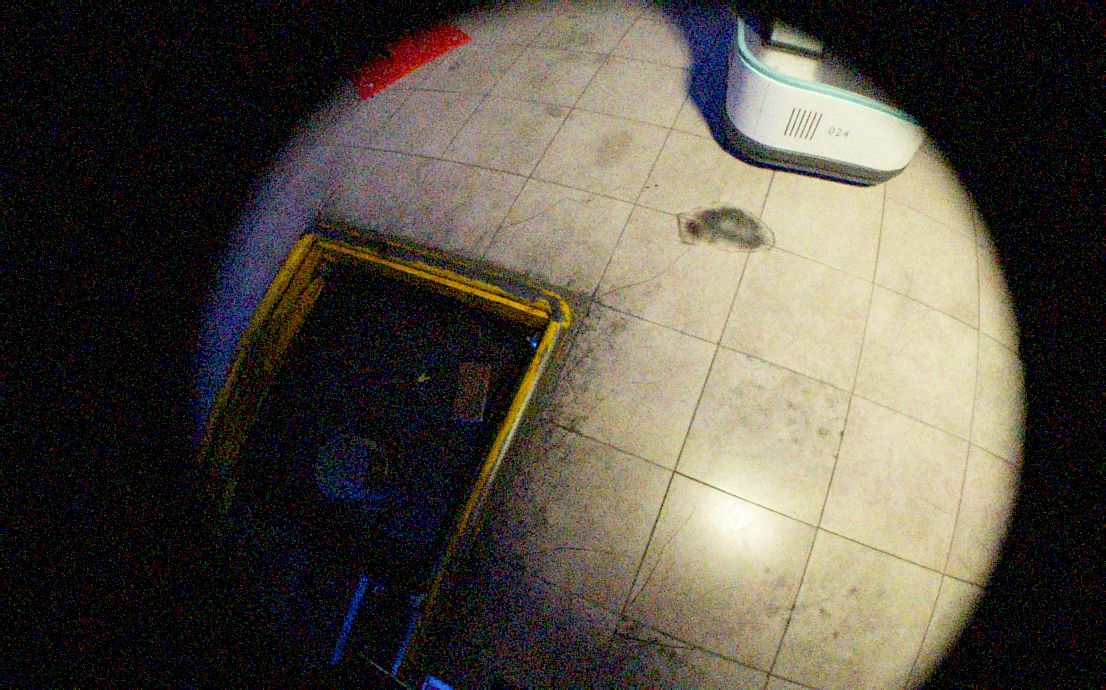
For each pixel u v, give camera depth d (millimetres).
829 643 620
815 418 721
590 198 885
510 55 1064
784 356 756
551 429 753
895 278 783
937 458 683
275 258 929
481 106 1004
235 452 868
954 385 715
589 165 912
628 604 664
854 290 782
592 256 844
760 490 696
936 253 793
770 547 671
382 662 2003
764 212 844
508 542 705
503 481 731
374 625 1813
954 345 736
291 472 909
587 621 662
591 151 924
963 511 652
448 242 884
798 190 855
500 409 851
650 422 743
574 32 1077
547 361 750
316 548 824
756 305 788
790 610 641
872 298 775
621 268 831
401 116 1028
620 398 759
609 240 852
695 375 760
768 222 837
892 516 665
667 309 799
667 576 672
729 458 715
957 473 672
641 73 995
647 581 671
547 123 963
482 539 708
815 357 751
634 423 744
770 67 631
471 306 886
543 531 706
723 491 702
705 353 770
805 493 689
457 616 677
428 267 830
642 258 834
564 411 760
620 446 735
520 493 726
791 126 719
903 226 815
